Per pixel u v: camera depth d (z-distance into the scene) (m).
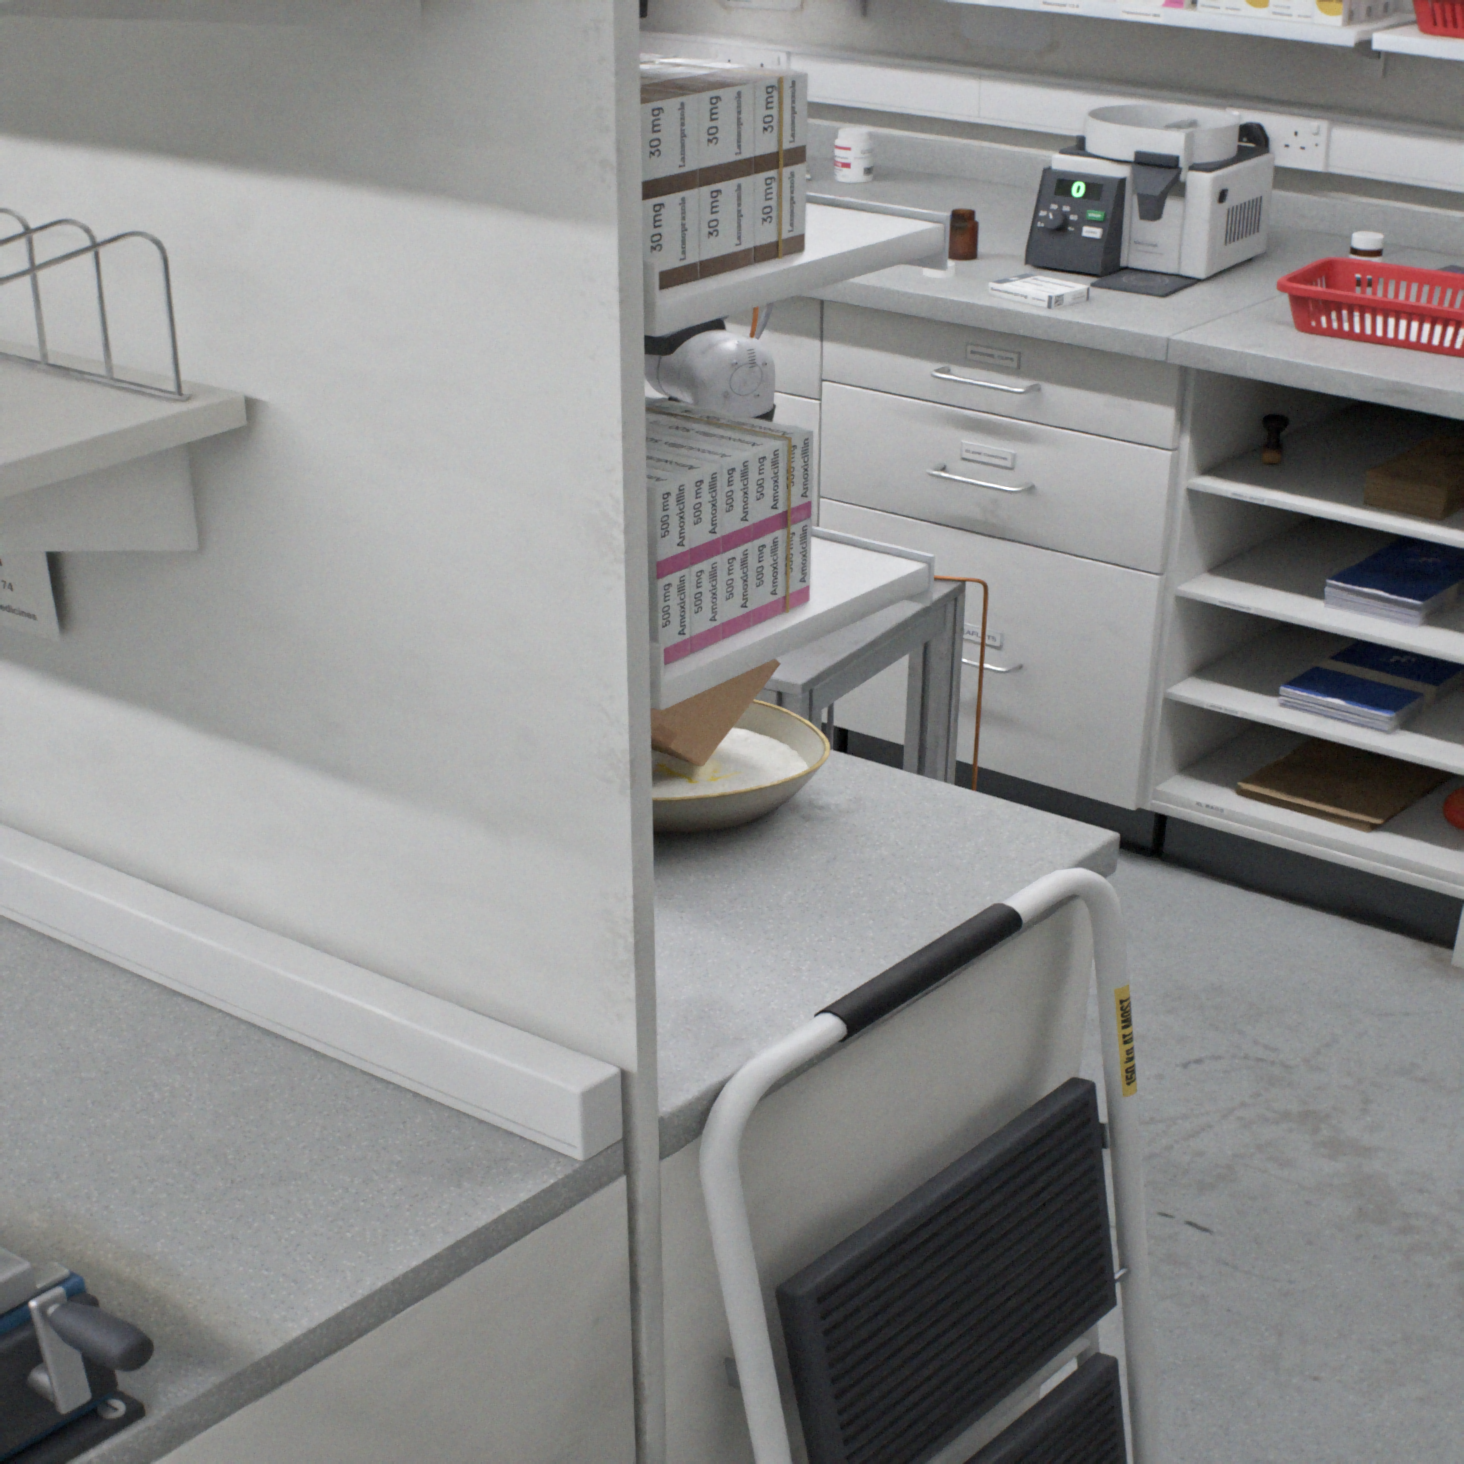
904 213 1.359
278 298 1.295
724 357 2.363
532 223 1.169
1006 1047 1.767
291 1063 1.502
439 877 1.437
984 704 3.438
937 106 3.709
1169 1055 3.009
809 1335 1.576
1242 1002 3.121
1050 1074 1.841
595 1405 1.516
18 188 1.381
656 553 1.282
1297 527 3.402
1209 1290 2.582
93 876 1.605
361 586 1.360
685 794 1.767
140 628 1.499
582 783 1.328
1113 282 3.173
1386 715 3.136
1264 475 3.130
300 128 1.229
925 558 1.461
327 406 1.311
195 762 1.528
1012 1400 1.859
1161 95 3.484
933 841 1.769
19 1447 1.155
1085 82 3.545
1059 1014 1.814
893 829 1.786
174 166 1.296
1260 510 3.306
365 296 1.257
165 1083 1.480
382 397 1.283
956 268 3.258
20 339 1.441
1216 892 3.386
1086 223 3.197
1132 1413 1.972
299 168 1.243
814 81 3.816
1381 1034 3.047
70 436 1.261
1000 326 3.097
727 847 1.761
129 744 1.561
